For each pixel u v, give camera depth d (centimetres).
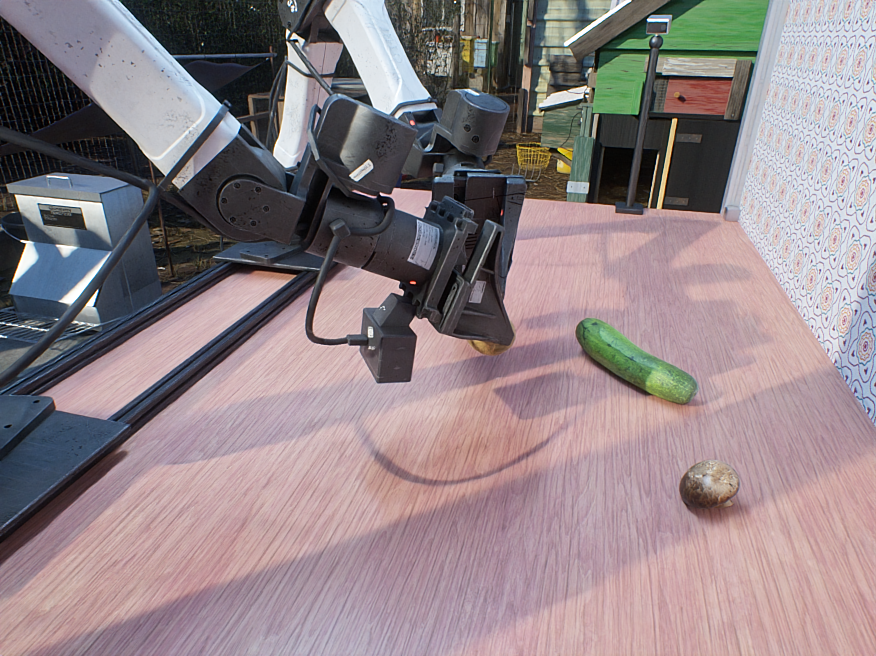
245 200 41.4
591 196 294.6
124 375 68.3
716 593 42.6
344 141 43.1
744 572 44.3
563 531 47.7
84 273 218.8
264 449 56.6
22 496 46.8
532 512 49.6
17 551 45.2
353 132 42.7
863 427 61.0
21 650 38.0
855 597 42.4
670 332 80.0
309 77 82.8
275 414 61.8
